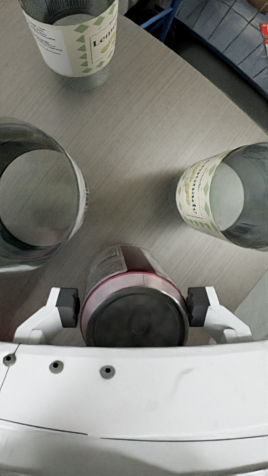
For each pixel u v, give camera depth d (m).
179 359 0.103
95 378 0.097
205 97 0.235
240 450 0.073
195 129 0.239
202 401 0.088
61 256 0.245
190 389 0.092
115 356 0.105
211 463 0.071
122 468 0.071
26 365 0.100
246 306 1.244
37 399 0.088
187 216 0.193
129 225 0.247
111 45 0.168
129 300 0.140
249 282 0.267
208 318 0.142
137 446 0.077
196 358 0.103
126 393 0.091
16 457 0.071
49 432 0.079
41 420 0.082
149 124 0.235
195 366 0.100
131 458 0.074
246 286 0.267
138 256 0.186
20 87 0.218
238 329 0.123
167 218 0.249
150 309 0.141
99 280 0.153
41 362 0.102
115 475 0.069
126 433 0.079
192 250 0.256
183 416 0.083
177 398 0.089
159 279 0.149
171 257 0.255
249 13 0.869
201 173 0.160
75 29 0.124
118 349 0.109
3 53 0.211
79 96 0.225
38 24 0.121
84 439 0.079
